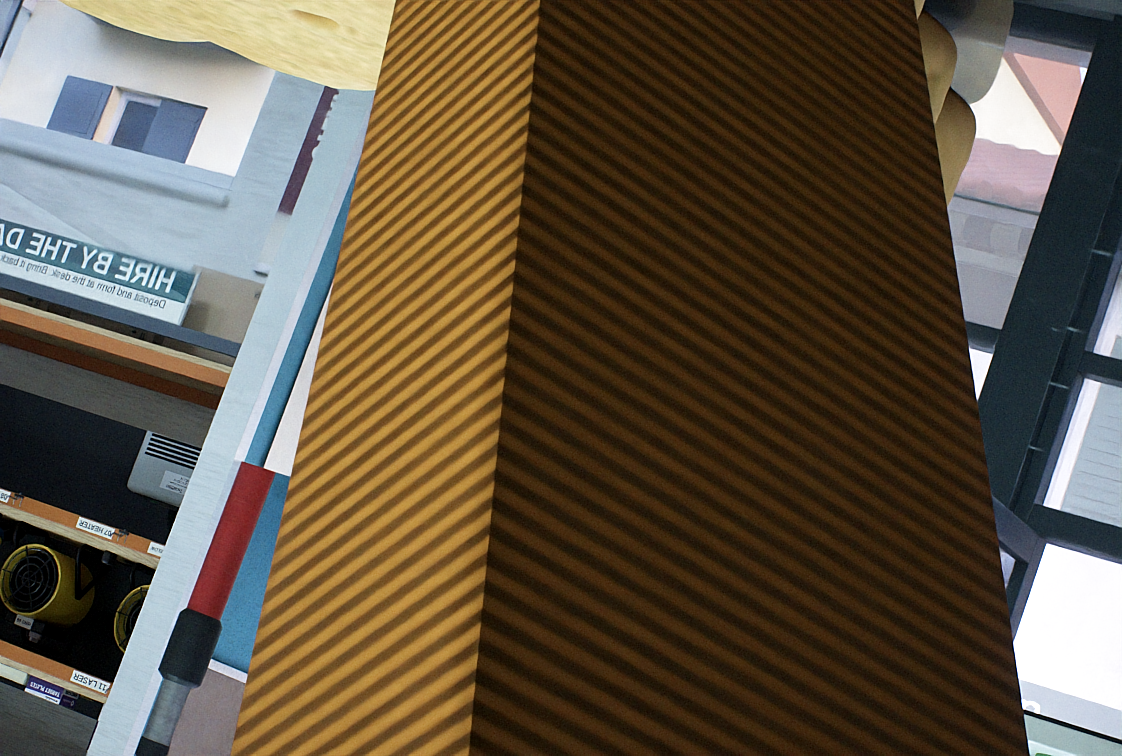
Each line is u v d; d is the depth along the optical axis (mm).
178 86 211
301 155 220
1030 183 155
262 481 2277
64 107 236
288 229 253
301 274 275
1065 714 3099
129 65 210
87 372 394
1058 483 237
